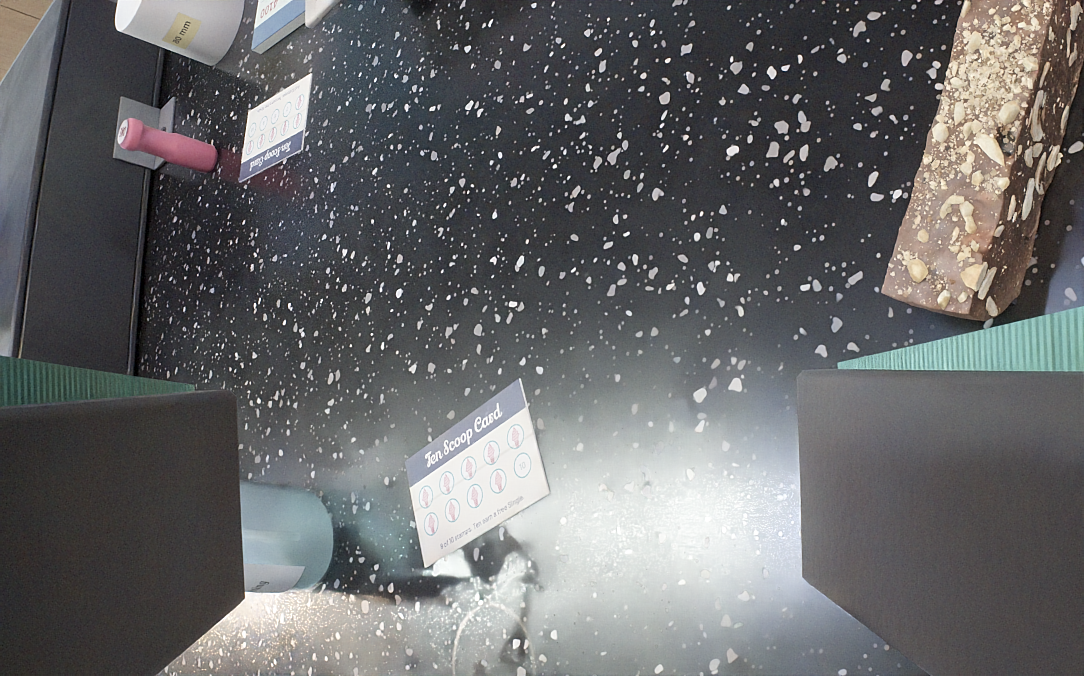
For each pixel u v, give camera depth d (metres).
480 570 0.418
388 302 0.508
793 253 0.335
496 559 0.412
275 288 0.602
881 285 0.308
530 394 0.417
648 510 0.359
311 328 0.560
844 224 0.322
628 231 0.394
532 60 0.461
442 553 0.437
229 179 0.687
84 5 0.793
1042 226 0.273
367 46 0.580
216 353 0.647
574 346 0.404
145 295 0.765
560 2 0.455
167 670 0.618
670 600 0.343
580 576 0.376
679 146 0.383
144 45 0.828
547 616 0.385
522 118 0.458
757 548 0.322
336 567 0.497
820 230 0.329
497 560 0.412
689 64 0.388
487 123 0.477
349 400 0.517
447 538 0.436
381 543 0.473
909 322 0.299
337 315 0.542
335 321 0.543
